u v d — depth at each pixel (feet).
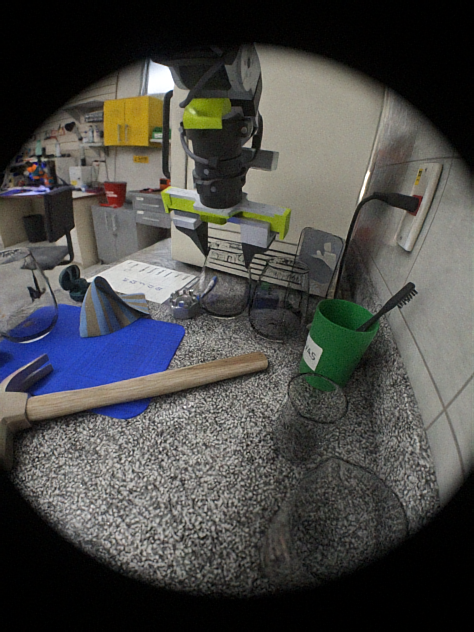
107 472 0.655
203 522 0.586
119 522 0.553
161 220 6.920
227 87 0.683
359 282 1.745
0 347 0.975
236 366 1.000
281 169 1.380
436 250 0.821
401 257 1.154
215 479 0.687
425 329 0.786
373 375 1.045
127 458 0.700
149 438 0.766
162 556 0.504
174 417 0.844
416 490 0.517
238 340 1.253
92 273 1.700
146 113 6.364
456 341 0.604
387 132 1.936
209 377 0.947
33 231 9.923
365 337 0.857
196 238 1.197
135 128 6.673
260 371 1.085
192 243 1.806
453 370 0.585
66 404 0.742
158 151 7.605
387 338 1.015
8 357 0.938
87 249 8.269
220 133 0.737
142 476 0.664
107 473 0.653
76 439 0.719
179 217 1.143
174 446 0.756
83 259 8.225
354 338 0.855
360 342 0.867
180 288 1.650
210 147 0.784
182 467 0.704
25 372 0.807
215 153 0.799
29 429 0.710
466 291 0.604
